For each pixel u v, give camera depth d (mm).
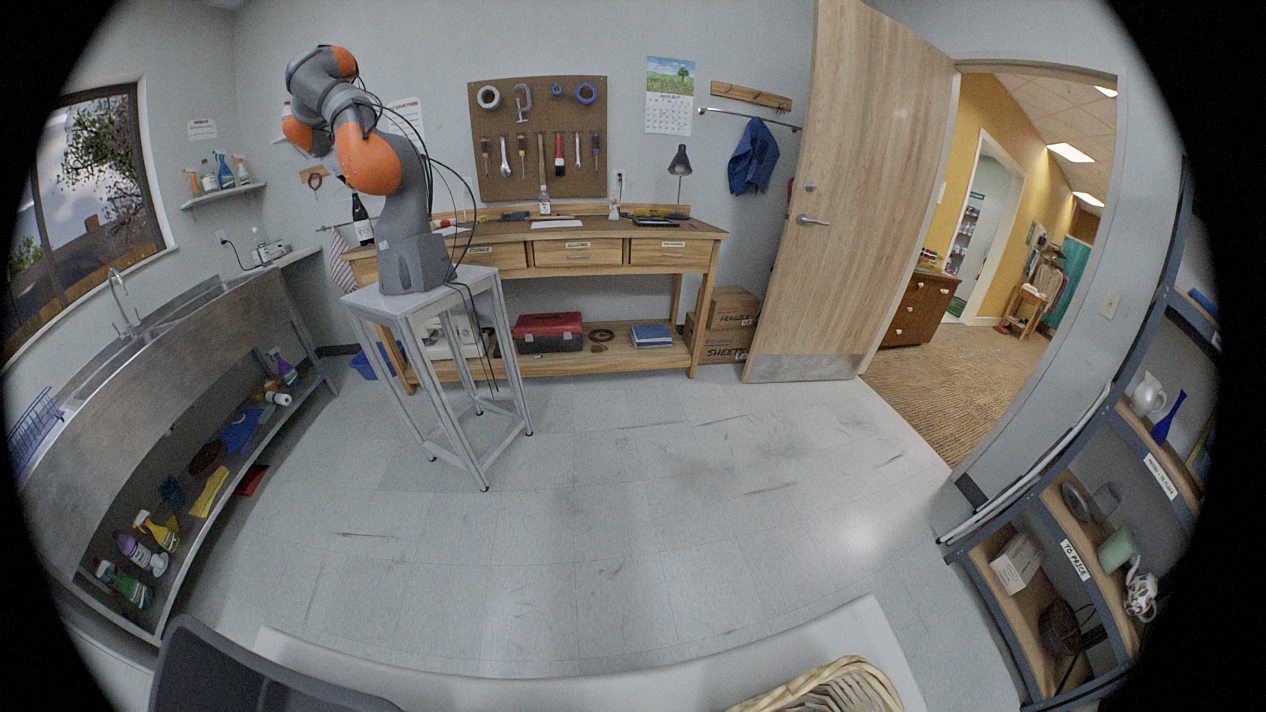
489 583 796
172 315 622
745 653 203
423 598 719
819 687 158
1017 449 660
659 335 1736
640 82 1240
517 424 1233
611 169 1495
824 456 1225
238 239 1049
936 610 554
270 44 626
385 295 717
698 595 782
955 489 943
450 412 839
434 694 159
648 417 1470
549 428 1395
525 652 632
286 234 1322
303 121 553
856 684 134
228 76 577
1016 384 1594
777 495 1076
